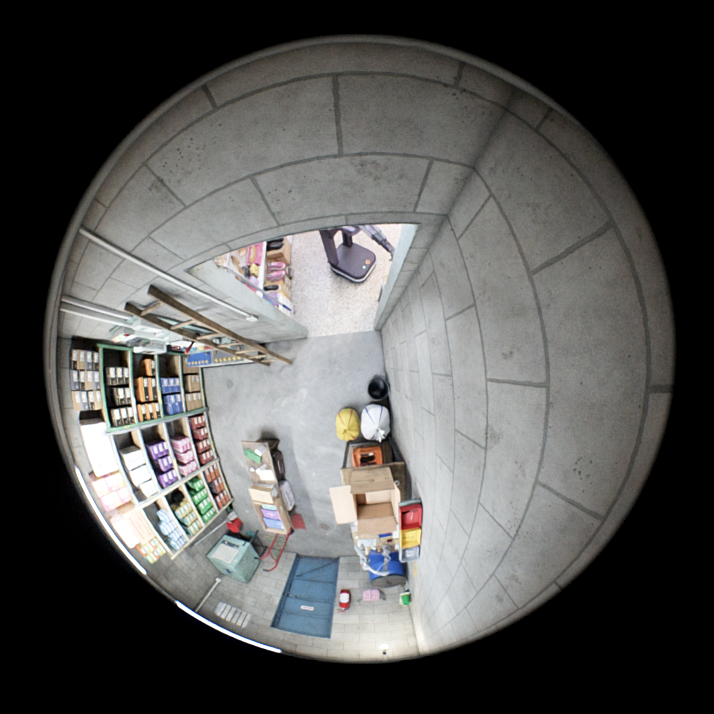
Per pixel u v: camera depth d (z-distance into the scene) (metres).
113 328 0.633
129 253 0.263
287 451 2.429
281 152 0.231
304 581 1.500
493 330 0.393
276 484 1.983
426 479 0.959
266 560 1.819
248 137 0.164
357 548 1.325
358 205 0.445
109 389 0.833
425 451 0.993
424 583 0.657
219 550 1.377
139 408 1.133
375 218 0.508
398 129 0.200
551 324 0.216
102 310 0.367
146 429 1.329
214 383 2.509
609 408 0.090
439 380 0.771
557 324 0.202
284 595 1.033
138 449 0.951
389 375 2.229
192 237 0.384
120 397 0.872
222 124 0.104
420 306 0.915
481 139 0.179
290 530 2.176
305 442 2.444
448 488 0.643
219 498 1.985
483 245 0.362
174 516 1.001
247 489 2.353
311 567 1.901
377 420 2.052
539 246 0.202
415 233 0.586
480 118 0.121
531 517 0.180
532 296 0.252
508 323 0.335
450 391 0.668
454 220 0.452
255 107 0.098
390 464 1.600
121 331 0.660
